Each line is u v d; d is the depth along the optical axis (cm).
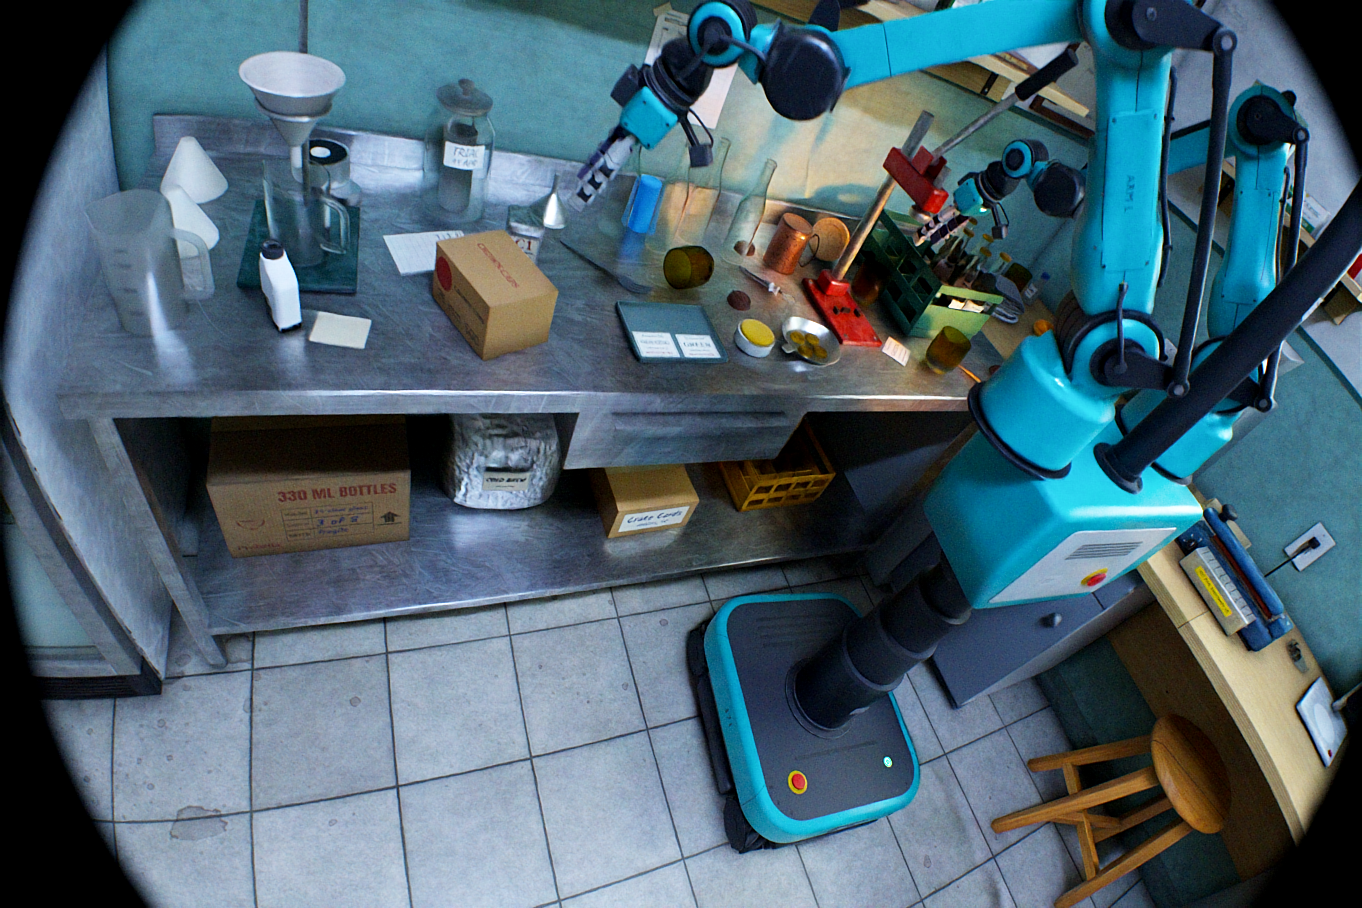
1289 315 64.6
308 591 126.2
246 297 83.5
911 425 198.0
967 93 149.1
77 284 82.3
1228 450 147.8
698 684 162.8
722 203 149.1
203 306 79.7
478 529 150.8
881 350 138.4
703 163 72.5
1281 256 141.7
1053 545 80.5
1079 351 69.2
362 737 129.9
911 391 131.9
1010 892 158.8
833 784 137.5
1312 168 132.3
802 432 220.5
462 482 143.7
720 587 190.4
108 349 69.8
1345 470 130.7
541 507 161.4
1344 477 130.9
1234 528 150.4
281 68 75.5
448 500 152.7
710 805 148.4
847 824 134.8
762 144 142.4
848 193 161.7
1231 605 123.7
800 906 139.9
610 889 129.0
